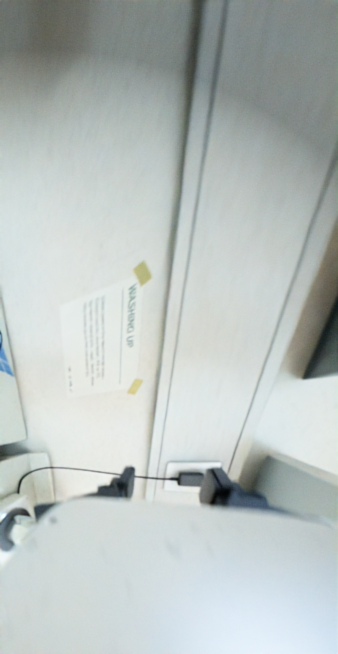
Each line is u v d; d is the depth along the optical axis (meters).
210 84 0.215
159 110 0.256
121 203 0.306
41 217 0.351
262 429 0.364
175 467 0.414
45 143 0.308
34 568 0.059
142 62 0.245
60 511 0.092
